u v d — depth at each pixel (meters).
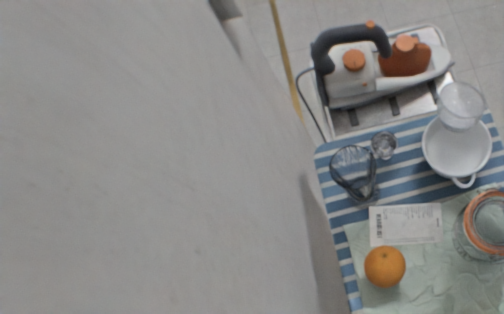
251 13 1.796
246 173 0.552
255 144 0.641
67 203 0.226
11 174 0.210
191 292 0.320
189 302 0.313
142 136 0.312
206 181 0.411
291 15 1.794
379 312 0.609
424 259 0.631
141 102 0.325
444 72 0.724
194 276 0.332
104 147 0.266
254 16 1.792
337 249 0.636
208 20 0.571
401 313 0.609
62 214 0.221
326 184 0.664
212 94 0.501
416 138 0.687
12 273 0.196
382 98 0.704
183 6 0.490
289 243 0.678
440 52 0.698
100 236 0.238
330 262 1.047
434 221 0.646
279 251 0.605
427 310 0.610
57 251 0.213
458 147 0.674
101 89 0.285
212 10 0.607
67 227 0.221
